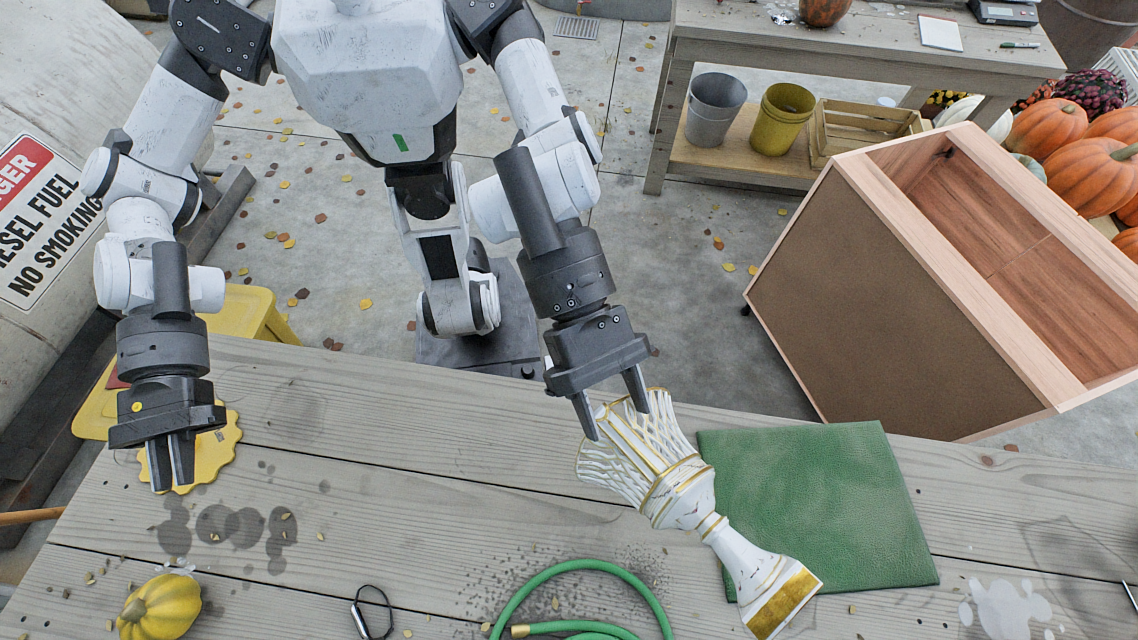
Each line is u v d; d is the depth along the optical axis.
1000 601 0.731
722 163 2.145
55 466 1.580
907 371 1.256
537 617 0.708
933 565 0.744
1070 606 0.729
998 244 1.391
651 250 2.141
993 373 1.037
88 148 1.428
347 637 0.691
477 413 0.864
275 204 2.231
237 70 0.683
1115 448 1.732
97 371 1.691
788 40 1.537
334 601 0.713
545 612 0.712
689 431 0.856
